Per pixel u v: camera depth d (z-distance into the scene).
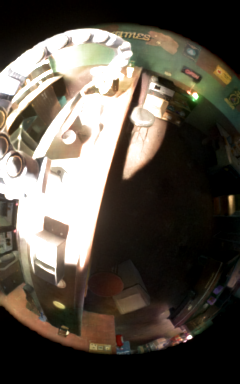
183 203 1.548
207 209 1.571
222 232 1.420
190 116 1.722
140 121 0.896
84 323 0.542
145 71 0.970
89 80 1.331
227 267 0.623
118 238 1.381
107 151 0.424
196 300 0.602
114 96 0.543
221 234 1.495
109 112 0.501
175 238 1.430
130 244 1.375
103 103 0.518
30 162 0.173
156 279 1.264
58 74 0.938
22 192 0.192
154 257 1.353
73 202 0.385
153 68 0.840
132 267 1.077
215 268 0.763
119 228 1.409
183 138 1.824
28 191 0.200
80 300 0.279
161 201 1.524
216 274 0.655
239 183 1.227
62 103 1.694
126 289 0.691
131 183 1.538
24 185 0.171
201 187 1.641
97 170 0.412
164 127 1.824
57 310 0.226
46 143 0.458
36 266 0.257
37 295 0.239
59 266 0.283
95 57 0.671
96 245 1.337
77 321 0.200
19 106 0.699
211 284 0.603
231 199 1.161
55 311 0.216
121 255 1.333
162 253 1.371
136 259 1.333
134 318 0.954
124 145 1.648
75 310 0.247
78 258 0.340
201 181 1.666
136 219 1.449
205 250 1.405
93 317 0.802
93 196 0.387
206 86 0.653
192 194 1.593
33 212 0.371
